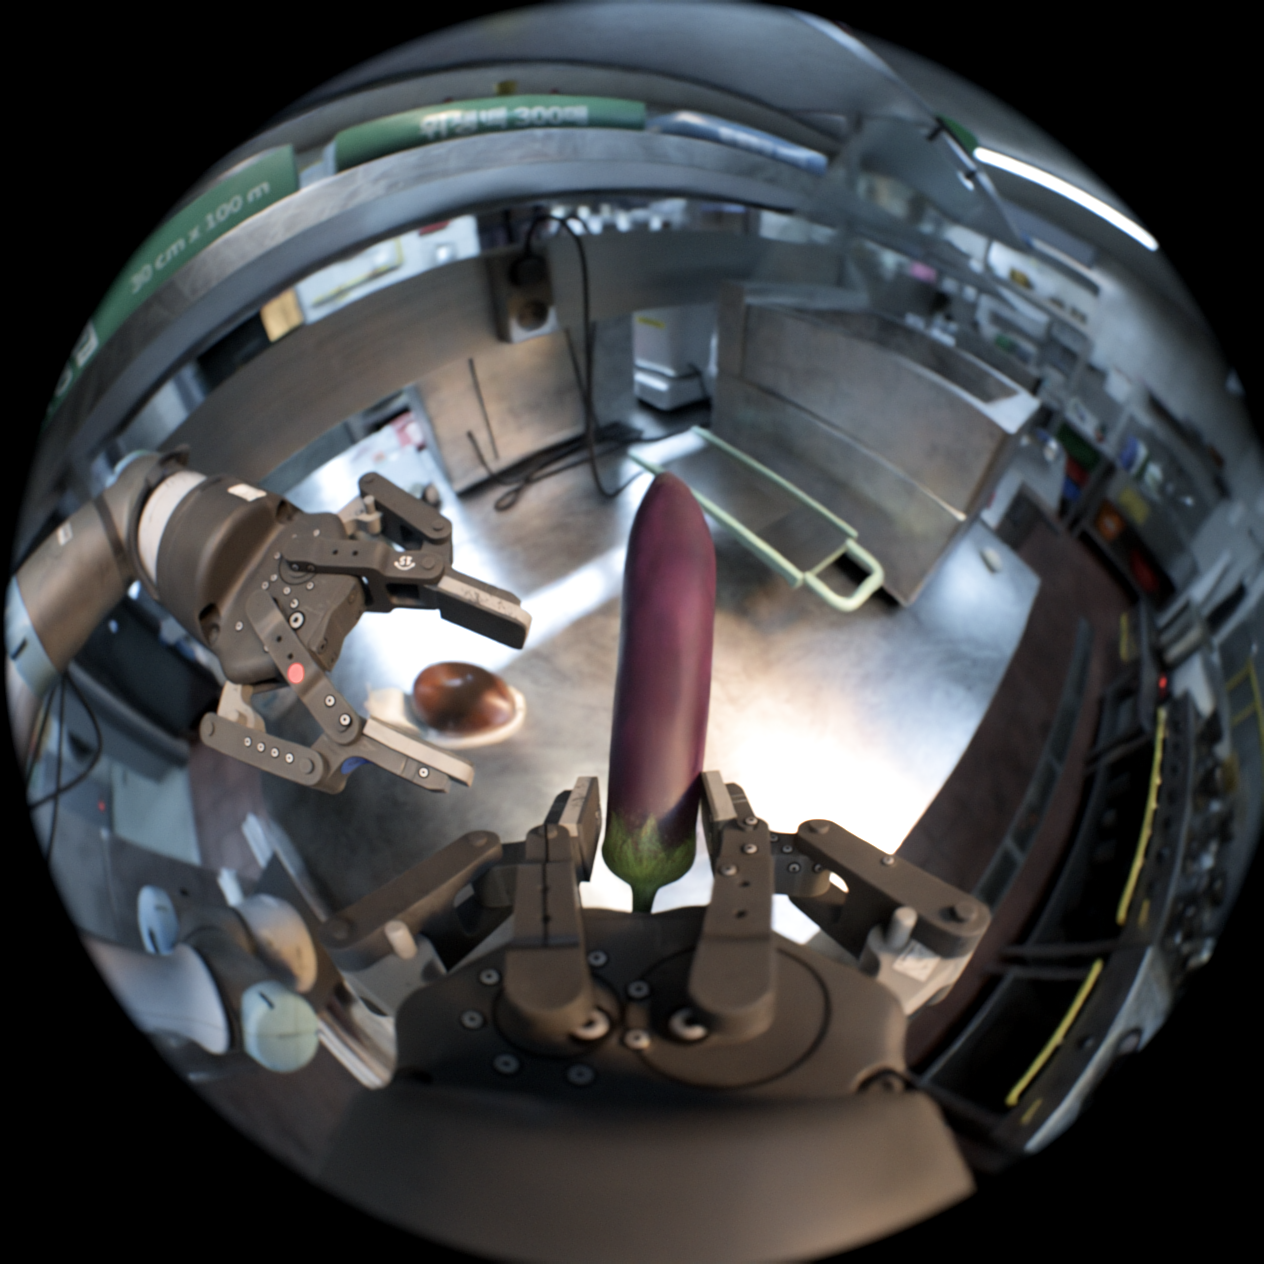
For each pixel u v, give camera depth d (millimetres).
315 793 378
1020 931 754
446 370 466
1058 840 912
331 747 100
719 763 412
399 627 513
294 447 304
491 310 349
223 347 2080
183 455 92
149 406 588
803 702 445
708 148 159
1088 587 1658
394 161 74
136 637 679
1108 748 908
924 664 465
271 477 2634
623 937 61
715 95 723
